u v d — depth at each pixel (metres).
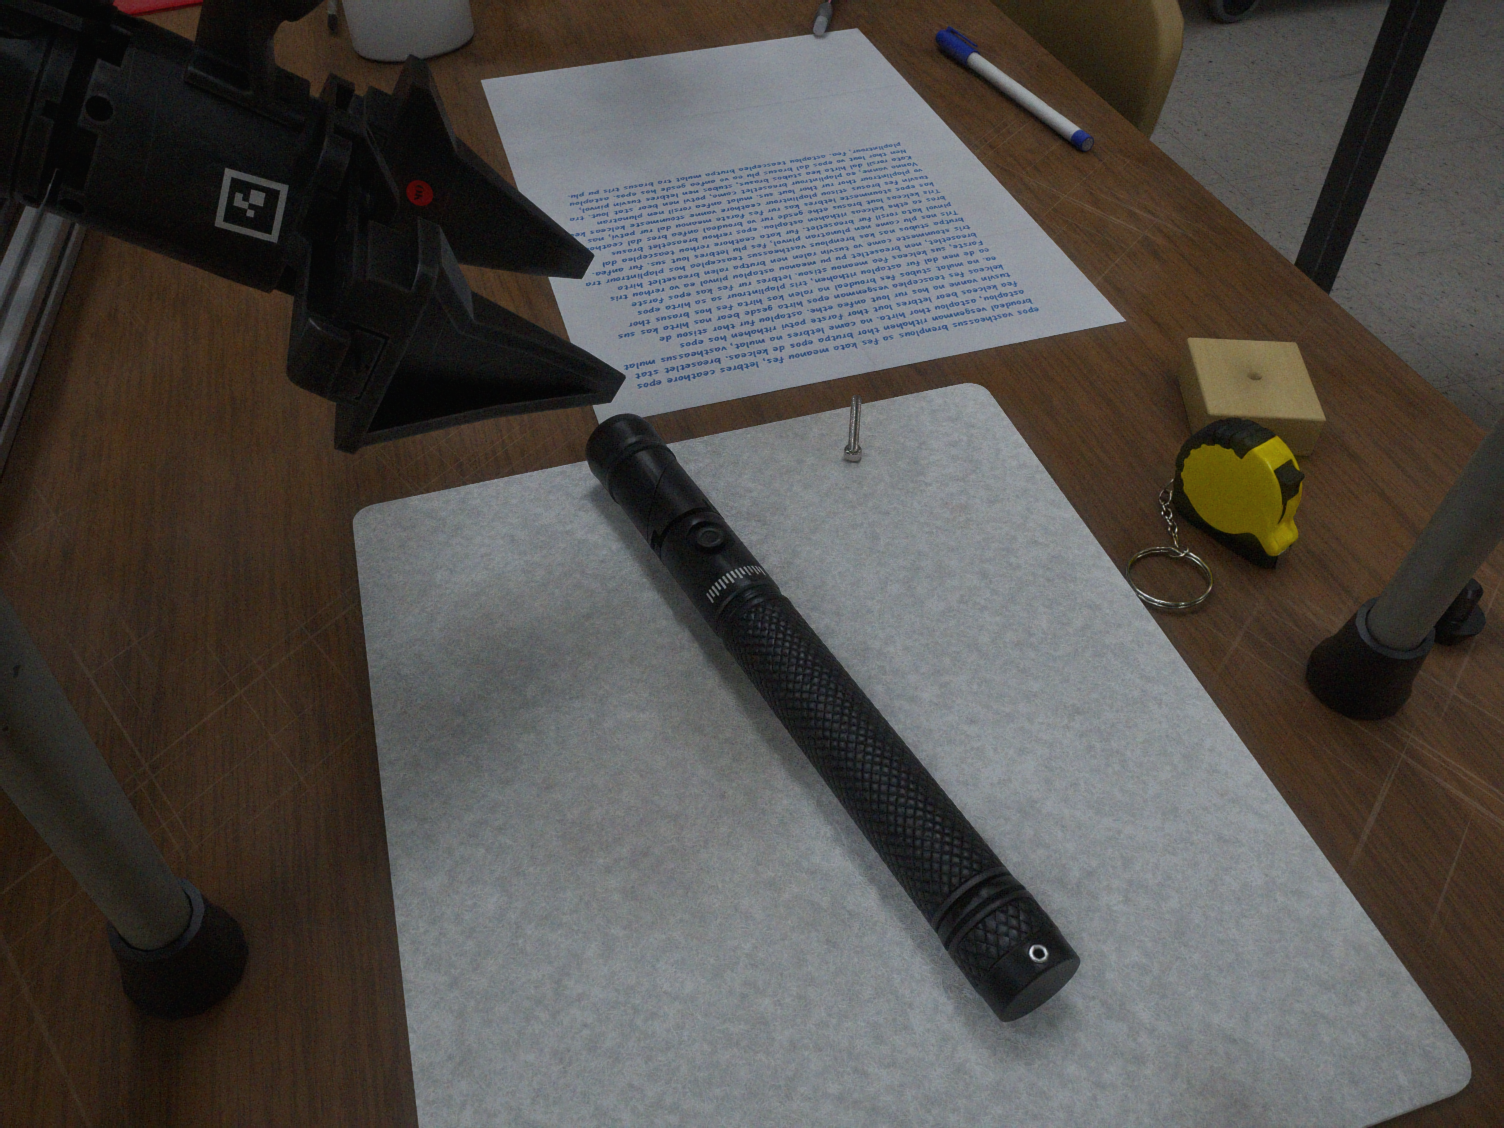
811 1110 0.288
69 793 0.222
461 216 0.398
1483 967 0.315
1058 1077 0.293
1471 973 0.314
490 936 0.320
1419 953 0.318
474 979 0.312
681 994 0.309
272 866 0.339
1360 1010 0.304
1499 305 1.816
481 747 0.363
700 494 0.406
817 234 0.573
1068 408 0.479
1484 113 2.260
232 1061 0.301
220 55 0.308
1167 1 0.657
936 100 0.672
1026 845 0.338
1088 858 0.335
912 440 0.461
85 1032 0.306
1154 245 0.564
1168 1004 0.306
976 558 0.417
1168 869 0.332
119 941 0.284
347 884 0.335
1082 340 0.511
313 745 0.368
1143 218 0.581
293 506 0.443
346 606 0.408
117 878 0.252
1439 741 0.365
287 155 0.311
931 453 0.456
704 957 0.316
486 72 0.703
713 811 0.347
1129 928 0.320
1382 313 1.803
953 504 0.436
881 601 0.403
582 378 0.354
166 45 0.301
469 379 0.341
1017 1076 0.293
